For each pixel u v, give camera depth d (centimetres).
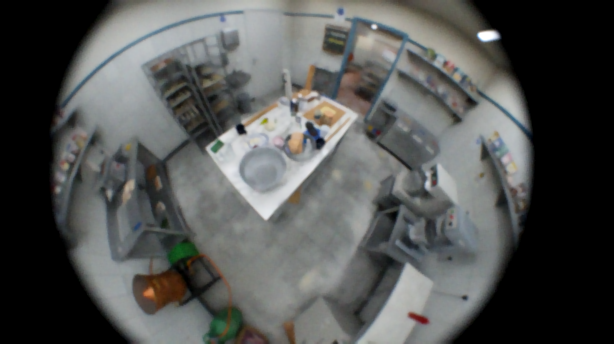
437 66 76.3
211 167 184.1
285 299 94.2
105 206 41.0
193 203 149.4
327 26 161.6
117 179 57.0
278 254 126.0
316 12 147.6
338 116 127.6
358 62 581.2
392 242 82.9
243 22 131.9
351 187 177.5
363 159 207.5
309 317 66.8
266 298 93.5
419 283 37.9
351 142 228.0
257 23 149.0
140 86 81.6
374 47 389.5
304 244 133.9
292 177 87.5
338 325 41.1
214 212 146.9
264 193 80.2
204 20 89.3
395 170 197.9
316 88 301.0
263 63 232.1
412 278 42.0
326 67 228.3
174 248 88.6
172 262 78.7
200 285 89.3
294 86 344.4
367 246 117.3
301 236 139.3
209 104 161.4
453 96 82.8
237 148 99.0
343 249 129.6
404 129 165.0
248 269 112.5
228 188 167.7
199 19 83.2
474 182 46.5
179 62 109.9
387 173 193.5
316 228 145.2
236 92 234.9
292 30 208.6
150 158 148.8
